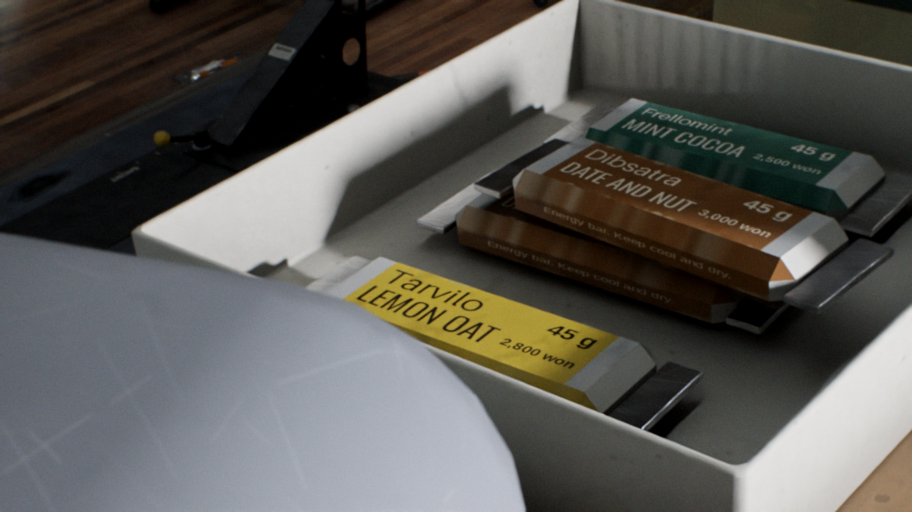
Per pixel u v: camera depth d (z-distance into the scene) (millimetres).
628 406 398
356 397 101
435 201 515
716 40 534
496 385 365
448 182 526
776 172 484
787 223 425
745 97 538
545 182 455
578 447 357
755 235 420
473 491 104
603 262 451
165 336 101
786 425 342
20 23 3333
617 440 348
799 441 346
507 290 466
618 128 516
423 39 3140
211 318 103
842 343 433
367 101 2454
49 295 105
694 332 442
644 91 565
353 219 503
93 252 114
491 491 106
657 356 432
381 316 427
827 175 481
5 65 3144
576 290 464
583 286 465
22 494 88
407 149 513
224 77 2587
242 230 465
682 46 545
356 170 497
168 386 97
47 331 102
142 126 2436
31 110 2954
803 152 495
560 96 573
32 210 2217
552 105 570
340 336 104
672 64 551
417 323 423
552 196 452
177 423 94
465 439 105
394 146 508
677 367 411
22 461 91
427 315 426
